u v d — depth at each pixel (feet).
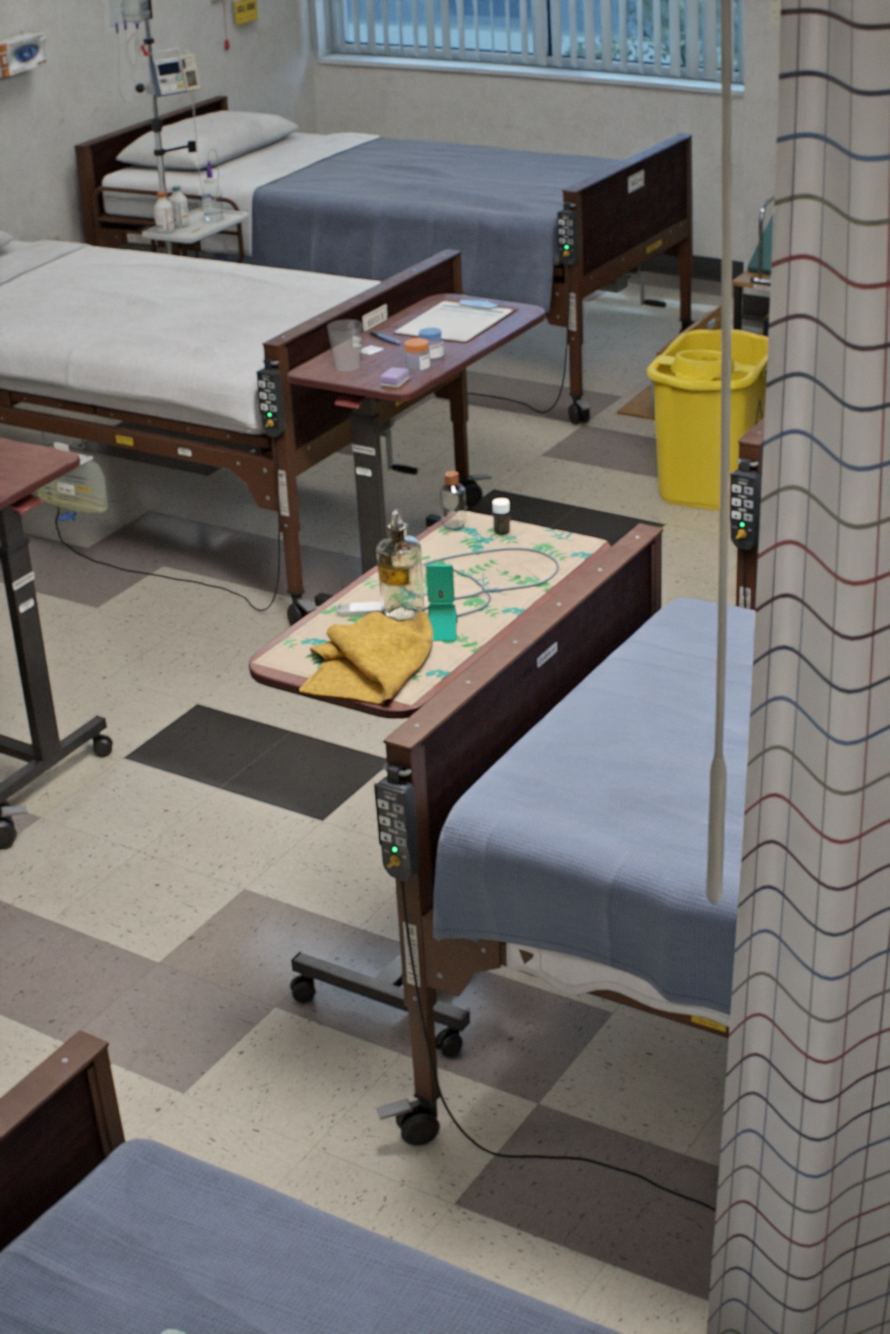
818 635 6.101
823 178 5.545
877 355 5.502
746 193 23.595
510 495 19.661
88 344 17.539
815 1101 6.841
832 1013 6.636
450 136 27.066
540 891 9.863
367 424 15.922
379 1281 7.395
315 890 13.672
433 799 10.330
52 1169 8.057
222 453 16.884
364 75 27.363
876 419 5.599
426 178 22.360
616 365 22.971
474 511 19.349
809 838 6.430
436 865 10.168
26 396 17.997
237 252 22.800
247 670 16.624
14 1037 12.324
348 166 23.146
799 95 5.462
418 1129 11.168
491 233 20.809
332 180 22.518
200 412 16.852
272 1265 7.494
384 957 12.940
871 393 5.551
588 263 20.690
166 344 17.289
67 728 15.886
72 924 13.425
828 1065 6.751
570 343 20.923
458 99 26.715
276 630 17.262
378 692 10.742
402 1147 11.270
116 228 23.838
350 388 15.557
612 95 25.401
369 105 27.555
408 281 17.556
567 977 10.027
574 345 20.910
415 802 10.116
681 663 11.383
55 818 14.665
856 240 5.352
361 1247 7.565
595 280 20.892
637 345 23.586
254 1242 7.615
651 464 20.216
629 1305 10.047
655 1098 11.536
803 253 5.708
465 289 21.276
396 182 22.003
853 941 6.528
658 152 21.542
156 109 21.098
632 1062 11.847
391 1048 12.091
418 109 27.143
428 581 11.168
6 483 13.706
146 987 12.754
